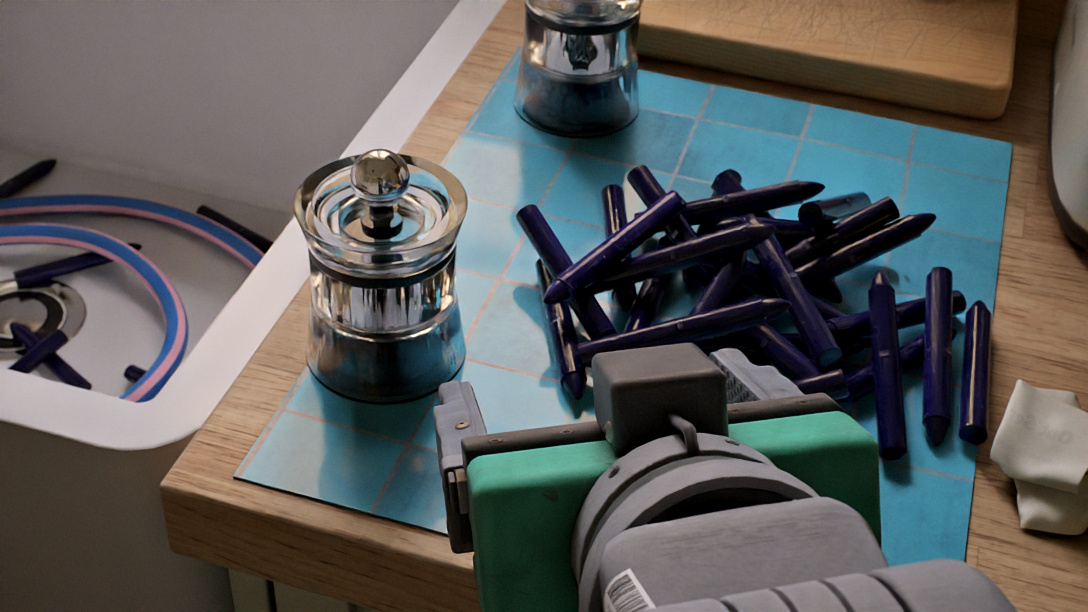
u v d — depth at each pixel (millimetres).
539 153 743
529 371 616
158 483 602
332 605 641
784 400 433
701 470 346
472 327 636
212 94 1059
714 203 676
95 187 1111
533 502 383
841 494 395
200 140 1089
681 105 785
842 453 392
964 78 780
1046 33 869
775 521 330
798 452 391
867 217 654
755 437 399
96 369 956
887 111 792
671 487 342
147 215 1073
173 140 1097
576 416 597
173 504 562
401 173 557
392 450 577
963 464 586
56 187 1108
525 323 640
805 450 392
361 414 592
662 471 363
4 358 957
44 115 1121
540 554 386
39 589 671
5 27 1079
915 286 673
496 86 791
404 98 798
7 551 658
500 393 605
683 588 316
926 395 600
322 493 558
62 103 1108
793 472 391
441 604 550
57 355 949
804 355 598
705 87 801
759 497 348
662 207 650
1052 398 582
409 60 990
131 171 1126
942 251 695
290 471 566
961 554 549
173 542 577
